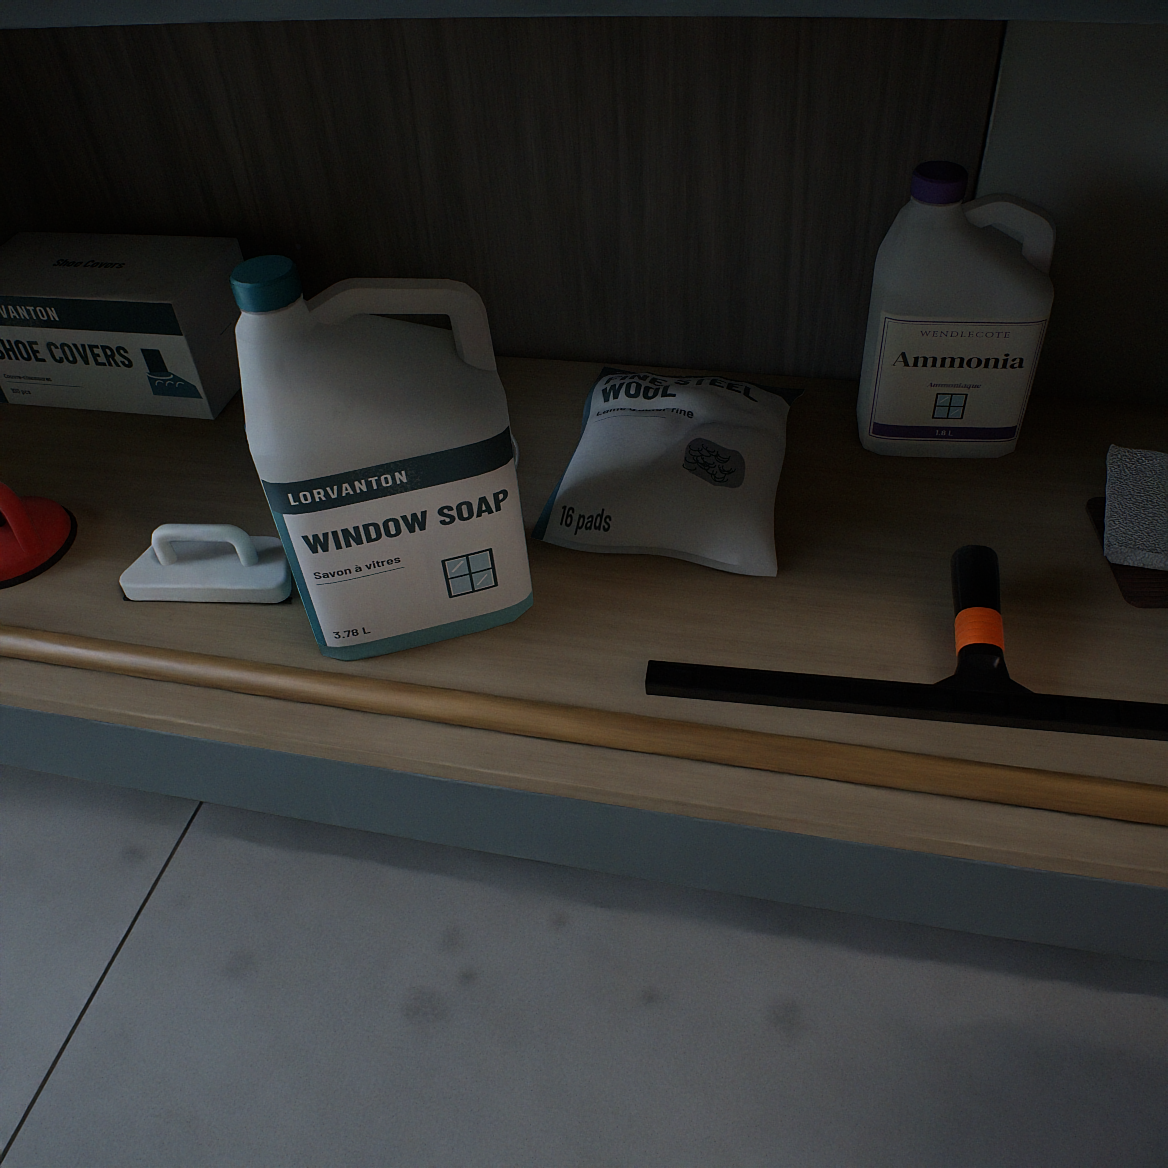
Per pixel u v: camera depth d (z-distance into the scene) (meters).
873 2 0.340
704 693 0.728
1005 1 0.331
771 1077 0.787
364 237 1.053
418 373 0.663
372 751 0.723
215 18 0.394
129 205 1.089
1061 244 0.898
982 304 0.808
